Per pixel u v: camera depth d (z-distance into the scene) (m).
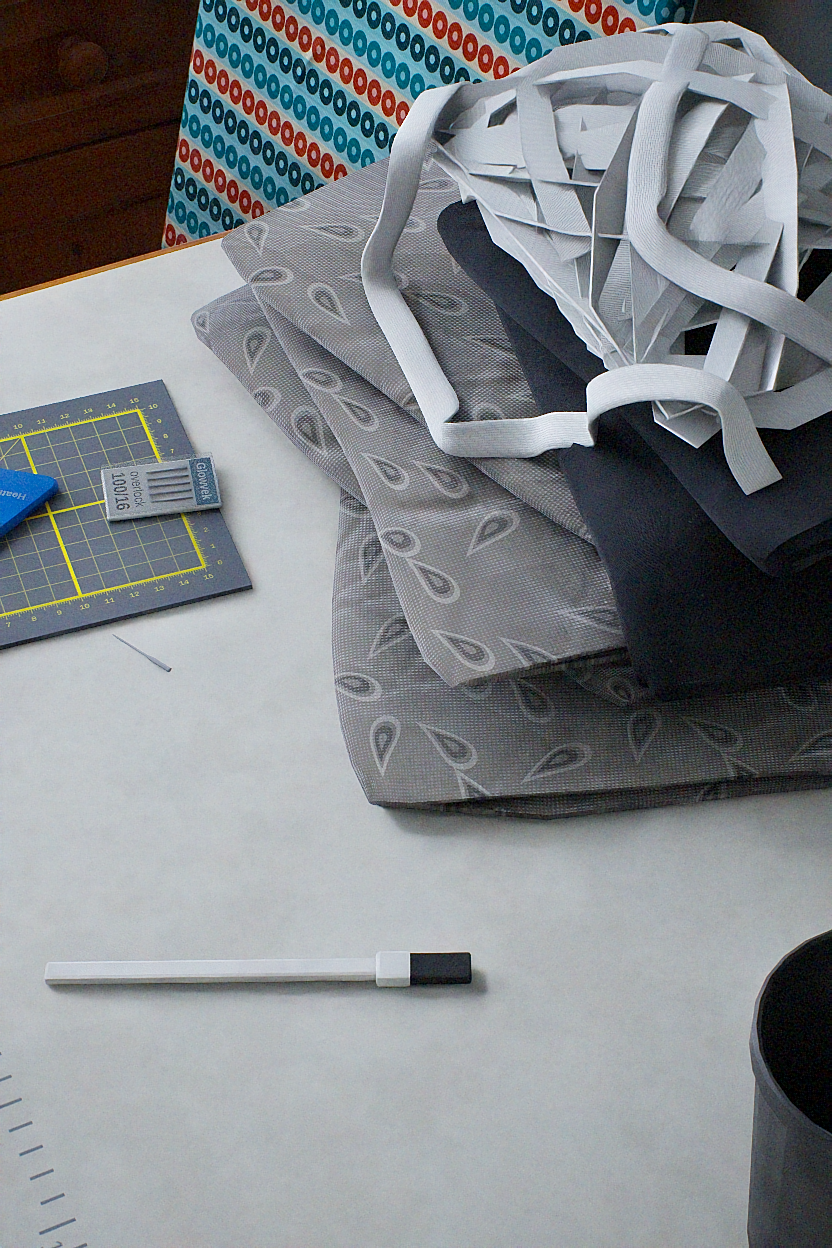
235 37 1.519
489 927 0.893
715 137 0.970
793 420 0.904
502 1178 0.822
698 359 0.917
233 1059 0.855
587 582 0.950
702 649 0.914
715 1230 0.809
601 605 0.941
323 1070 0.851
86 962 0.877
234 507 1.044
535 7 1.324
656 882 0.907
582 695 0.952
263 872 0.910
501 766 0.930
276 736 0.956
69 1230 0.809
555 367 0.982
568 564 0.956
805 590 0.920
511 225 0.971
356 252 1.062
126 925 0.894
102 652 0.986
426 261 1.059
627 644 0.922
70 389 1.095
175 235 1.628
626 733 0.941
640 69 0.996
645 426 0.927
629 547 0.916
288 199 1.529
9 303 1.136
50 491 1.040
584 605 0.941
